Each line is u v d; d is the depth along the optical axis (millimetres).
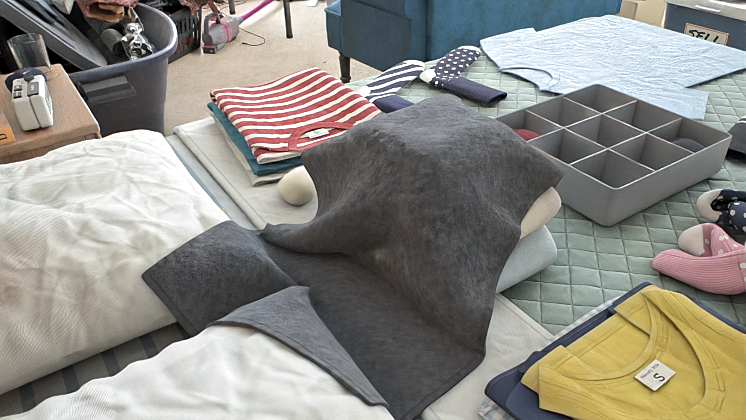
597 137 1185
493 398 669
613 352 702
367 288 864
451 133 818
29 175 972
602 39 1701
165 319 786
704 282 831
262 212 1039
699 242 899
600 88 1268
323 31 3696
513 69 1542
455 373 731
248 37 3642
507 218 790
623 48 1637
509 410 653
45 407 595
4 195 900
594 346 709
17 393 749
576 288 863
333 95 1291
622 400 638
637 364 683
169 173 971
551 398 634
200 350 643
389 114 896
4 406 734
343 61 2602
